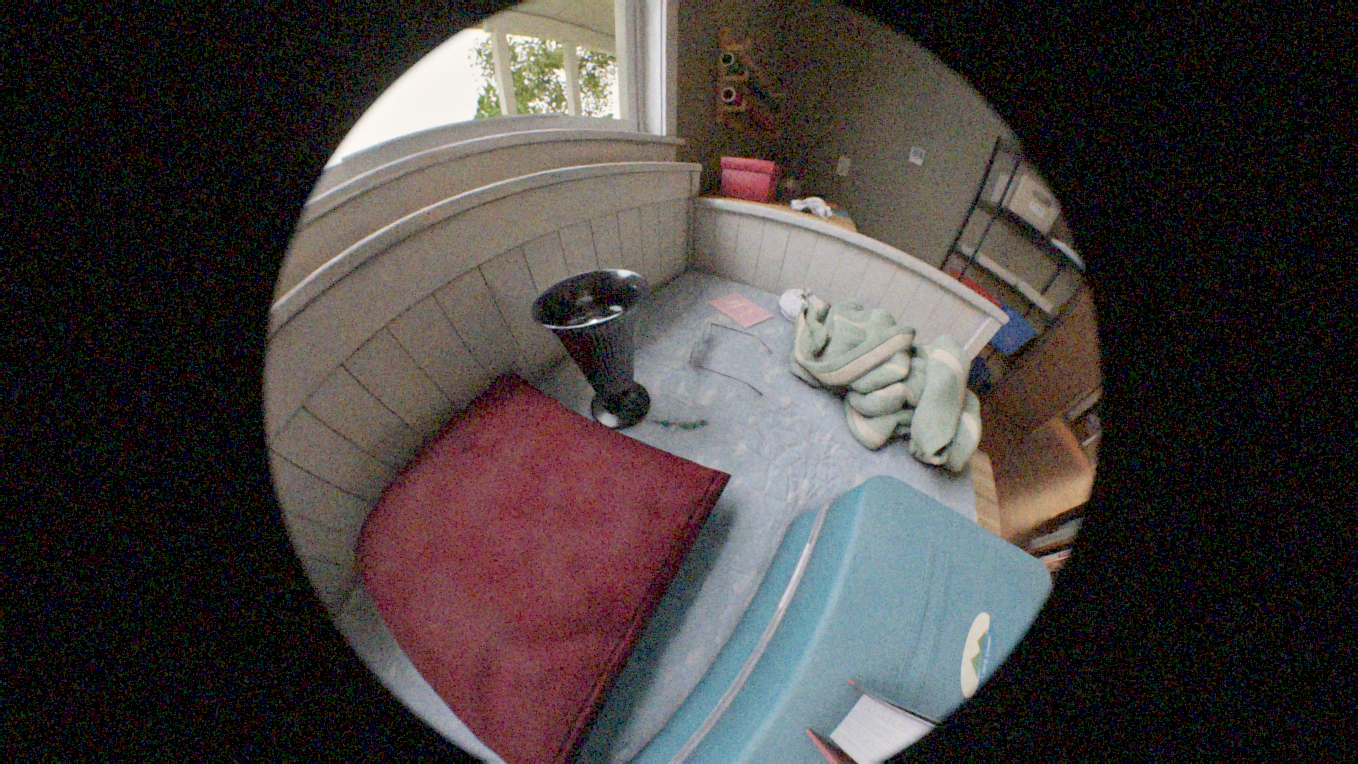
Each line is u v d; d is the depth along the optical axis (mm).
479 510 157
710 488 226
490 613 109
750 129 744
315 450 99
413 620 82
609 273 268
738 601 207
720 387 410
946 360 251
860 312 369
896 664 62
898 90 420
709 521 270
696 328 519
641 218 486
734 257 673
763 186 554
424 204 169
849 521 138
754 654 118
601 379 281
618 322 219
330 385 114
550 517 167
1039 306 459
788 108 796
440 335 240
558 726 69
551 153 280
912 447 299
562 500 178
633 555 164
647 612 150
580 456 209
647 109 401
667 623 192
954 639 58
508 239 265
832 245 493
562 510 174
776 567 208
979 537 100
